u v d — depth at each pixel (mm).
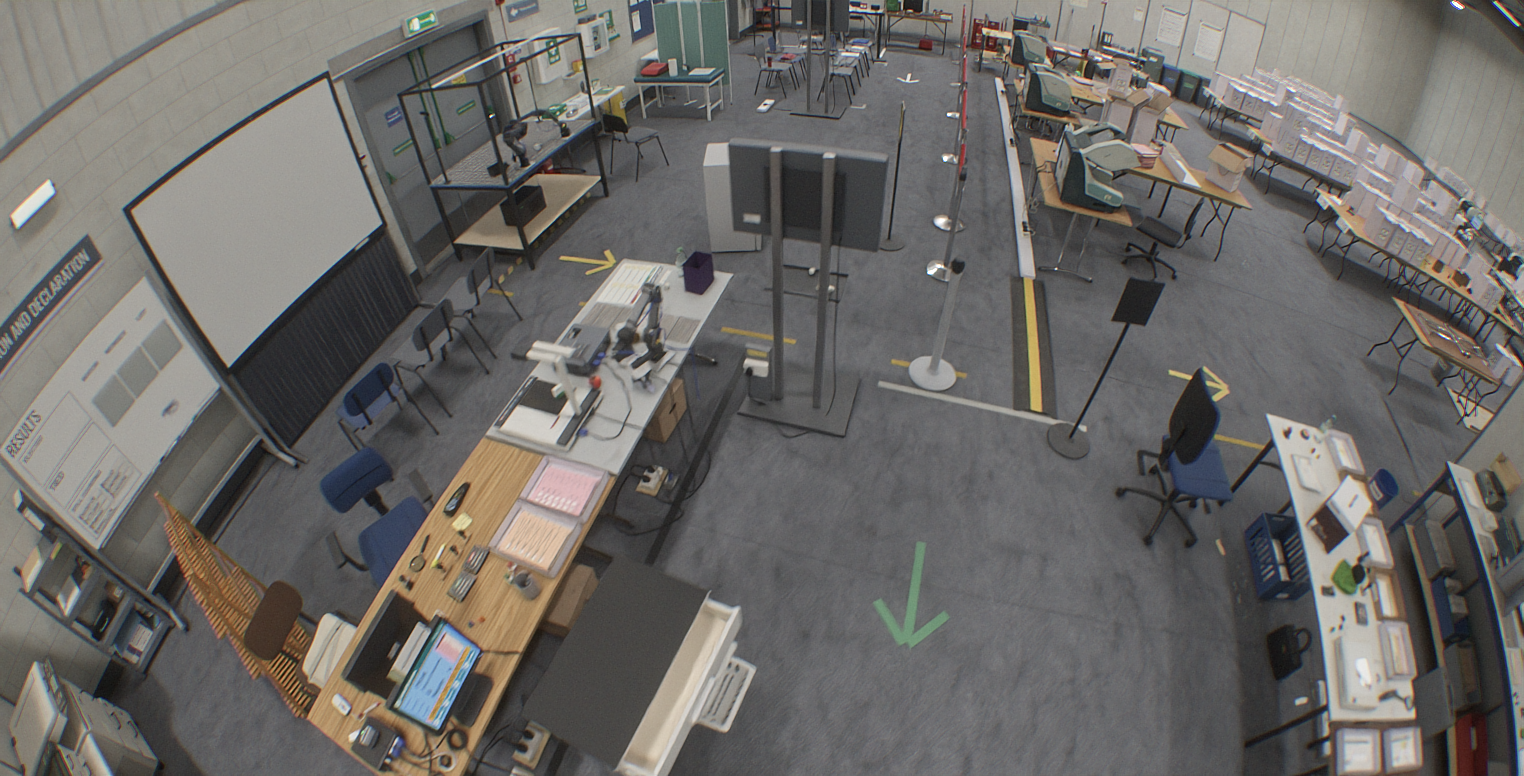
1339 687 1468
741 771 2285
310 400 3764
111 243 2026
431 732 1739
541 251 5243
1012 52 7290
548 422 2717
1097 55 8434
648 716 1796
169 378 2506
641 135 5978
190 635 2539
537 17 5460
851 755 2310
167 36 1890
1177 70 9167
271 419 3414
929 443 3500
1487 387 3505
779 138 6851
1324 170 5665
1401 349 4011
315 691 2034
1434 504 2488
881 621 2750
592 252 5158
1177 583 2703
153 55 1856
